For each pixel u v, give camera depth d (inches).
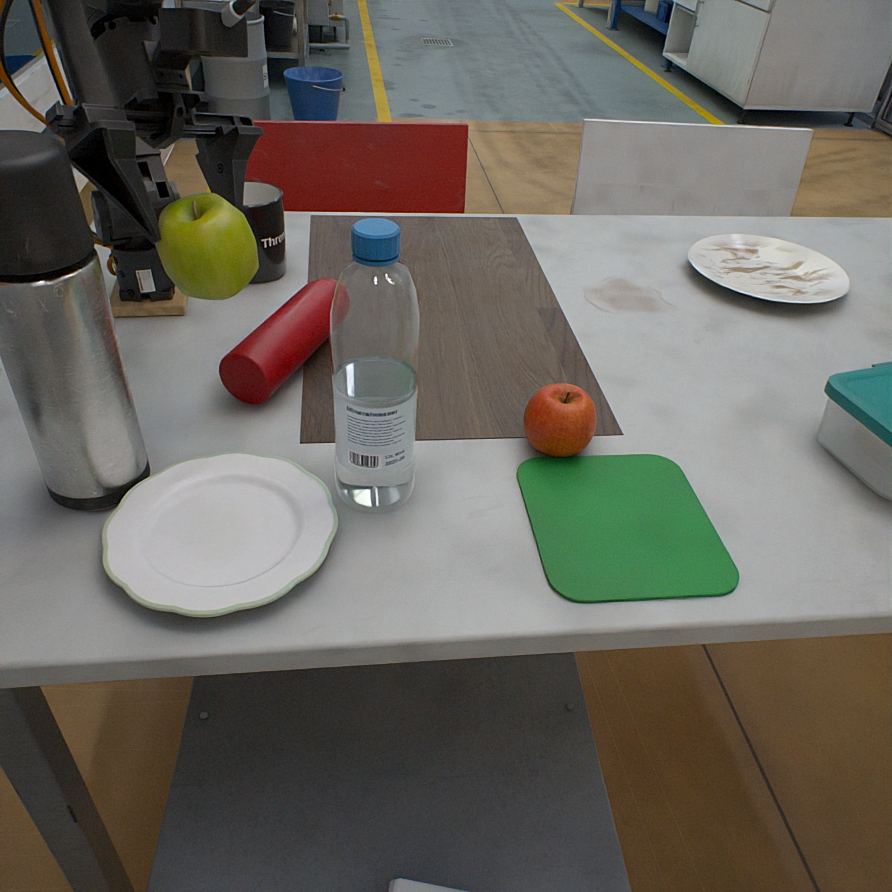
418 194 50.57
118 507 22.32
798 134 52.48
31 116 73.88
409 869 26.33
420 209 51.12
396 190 50.18
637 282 37.56
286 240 39.08
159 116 22.00
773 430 28.33
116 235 29.49
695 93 190.22
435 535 23.02
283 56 166.01
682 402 29.45
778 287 37.65
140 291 31.88
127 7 20.92
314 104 142.75
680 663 54.96
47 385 20.00
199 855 26.33
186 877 25.74
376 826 27.44
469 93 177.96
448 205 51.30
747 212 55.02
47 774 24.77
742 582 22.23
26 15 122.08
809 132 52.45
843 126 173.25
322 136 47.78
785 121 173.97
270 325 28.02
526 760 29.78
